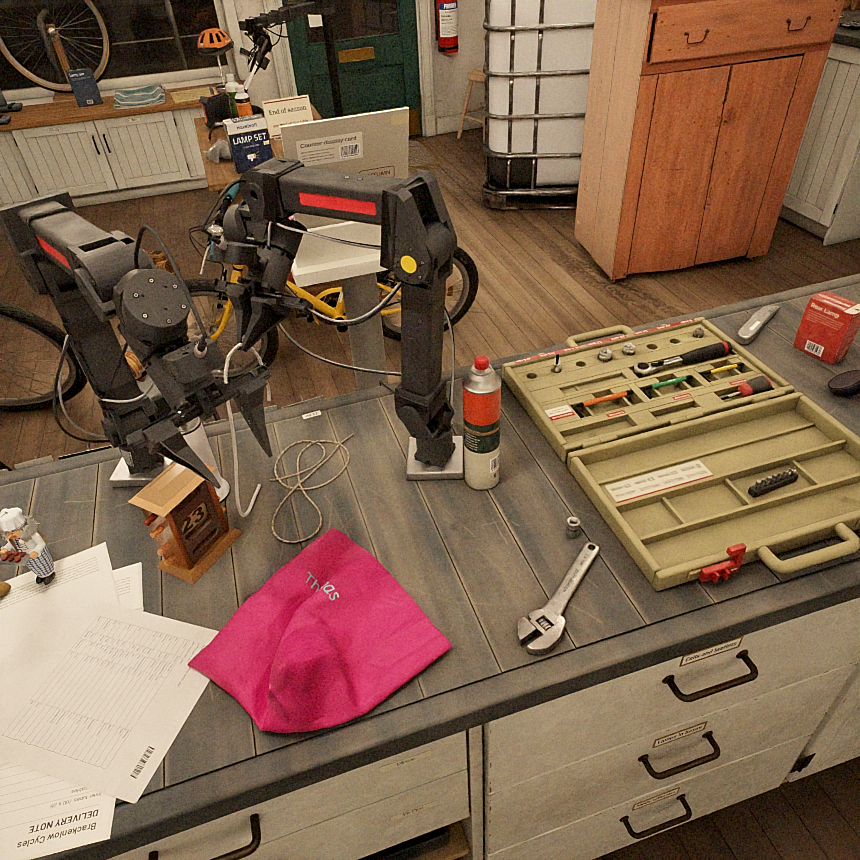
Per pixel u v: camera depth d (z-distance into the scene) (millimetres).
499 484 1097
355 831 970
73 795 764
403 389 1048
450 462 1118
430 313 928
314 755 780
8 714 841
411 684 840
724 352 1282
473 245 3794
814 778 1566
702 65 2770
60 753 800
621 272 3307
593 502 1041
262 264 975
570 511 1044
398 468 1140
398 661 854
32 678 876
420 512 1060
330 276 1246
